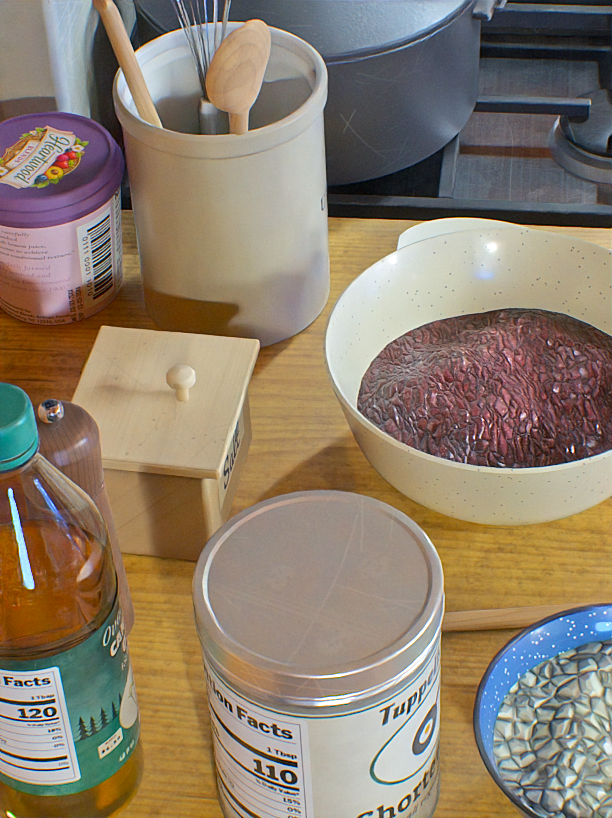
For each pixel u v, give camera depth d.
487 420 1.183
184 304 1.329
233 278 1.304
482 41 1.697
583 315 1.282
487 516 1.159
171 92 1.338
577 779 1.028
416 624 0.946
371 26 1.412
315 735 0.957
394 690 0.952
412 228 1.415
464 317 1.297
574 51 1.681
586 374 1.233
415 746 0.998
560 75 1.654
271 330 1.341
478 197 1.533
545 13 1.658
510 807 1.064
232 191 1.256
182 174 1.251
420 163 1.569
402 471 1.156
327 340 1.202
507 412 1.188
